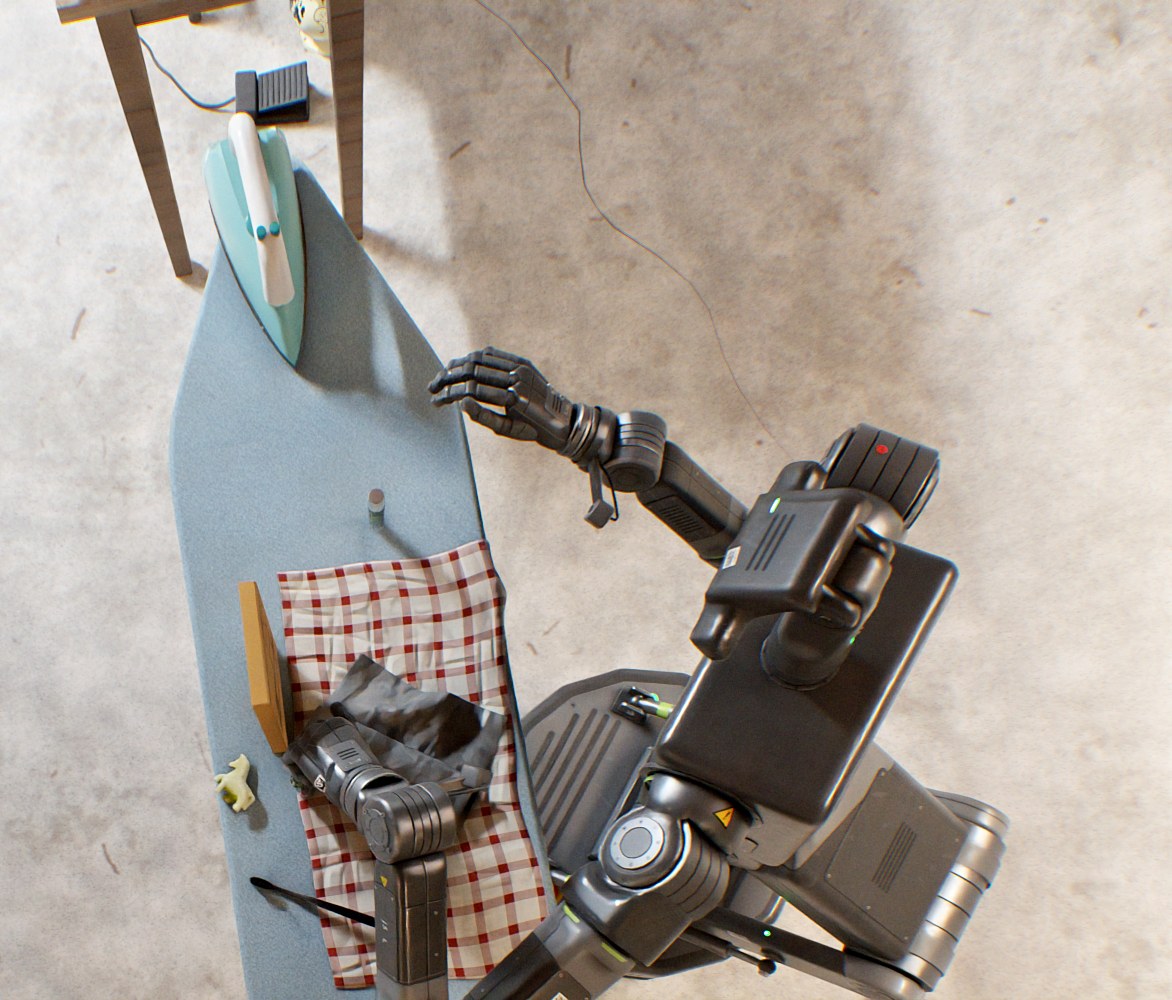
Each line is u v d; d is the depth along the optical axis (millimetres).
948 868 1675
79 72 2700
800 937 1763
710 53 2570
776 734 1190
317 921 1479
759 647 1212
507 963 1290
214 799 2414
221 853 2395
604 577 2415
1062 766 2280
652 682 2121
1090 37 2499
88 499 2543
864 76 2531
